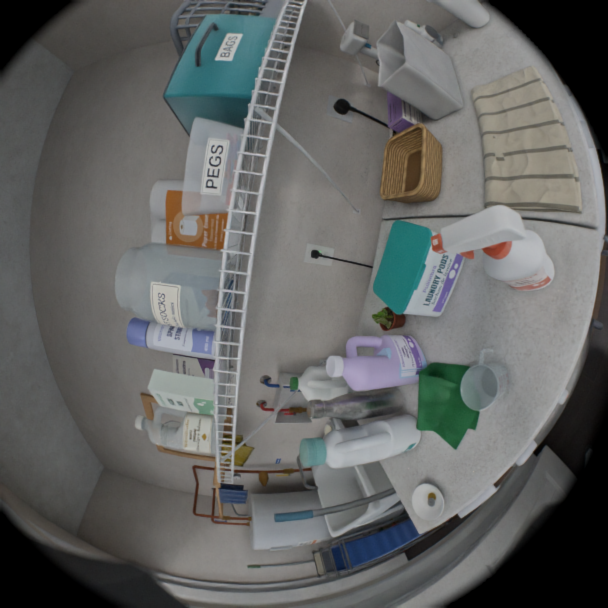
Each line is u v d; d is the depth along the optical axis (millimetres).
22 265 507
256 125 358
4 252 362
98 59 314
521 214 167
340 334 875
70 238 600
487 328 241
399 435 323
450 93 211
